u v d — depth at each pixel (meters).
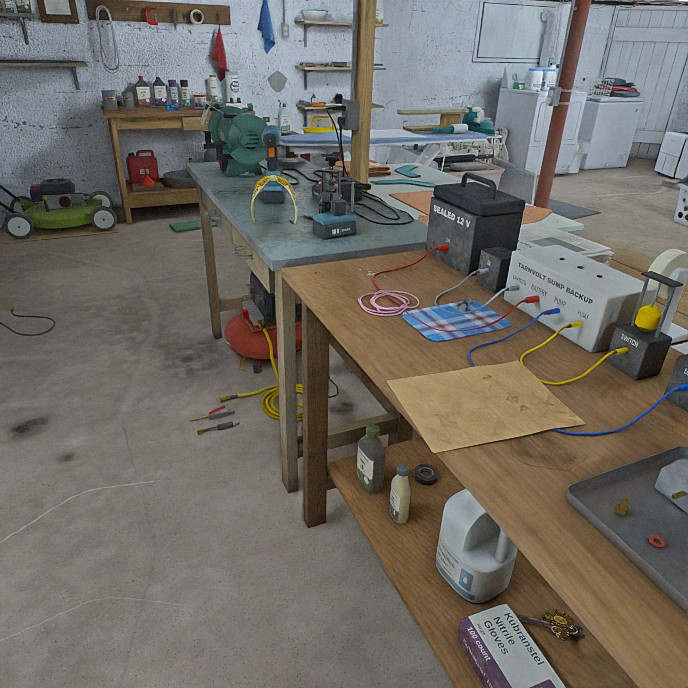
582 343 1.024
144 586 1.521
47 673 1.308
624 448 0.773
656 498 0.685
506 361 0.977
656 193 5.856
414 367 0.950
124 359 2.580
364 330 1.067
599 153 6.782
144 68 4.439
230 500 1.812
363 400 2.337
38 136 4.354
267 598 1.499
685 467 0.667
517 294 1.167
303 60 4.901
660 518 0.656
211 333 2.829
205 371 2.506
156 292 3.262
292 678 1.313
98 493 1.824
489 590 1.240
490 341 1.041
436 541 1.414
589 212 5.066
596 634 0.540
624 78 7.254
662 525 0.647
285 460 1.791
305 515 1.713
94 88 4.363
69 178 4.581
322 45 4.907
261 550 1.639
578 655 1.159
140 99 4.423
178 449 2.029
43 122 4.329
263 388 2.376
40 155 4.418
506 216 1.285
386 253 1.519
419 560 1.361
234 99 4.677
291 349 1.579
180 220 4.547
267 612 1.462
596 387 0.910
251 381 2.444
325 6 4.776
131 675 1.309
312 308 1.172
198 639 1.392
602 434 0.799
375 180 2.490
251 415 2.223
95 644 1.373
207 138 2.297
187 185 4.526
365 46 1.871
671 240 4.421
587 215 4.996
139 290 3.281
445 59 6.353
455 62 6.422
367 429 1.489
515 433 0.792
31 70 4.147
